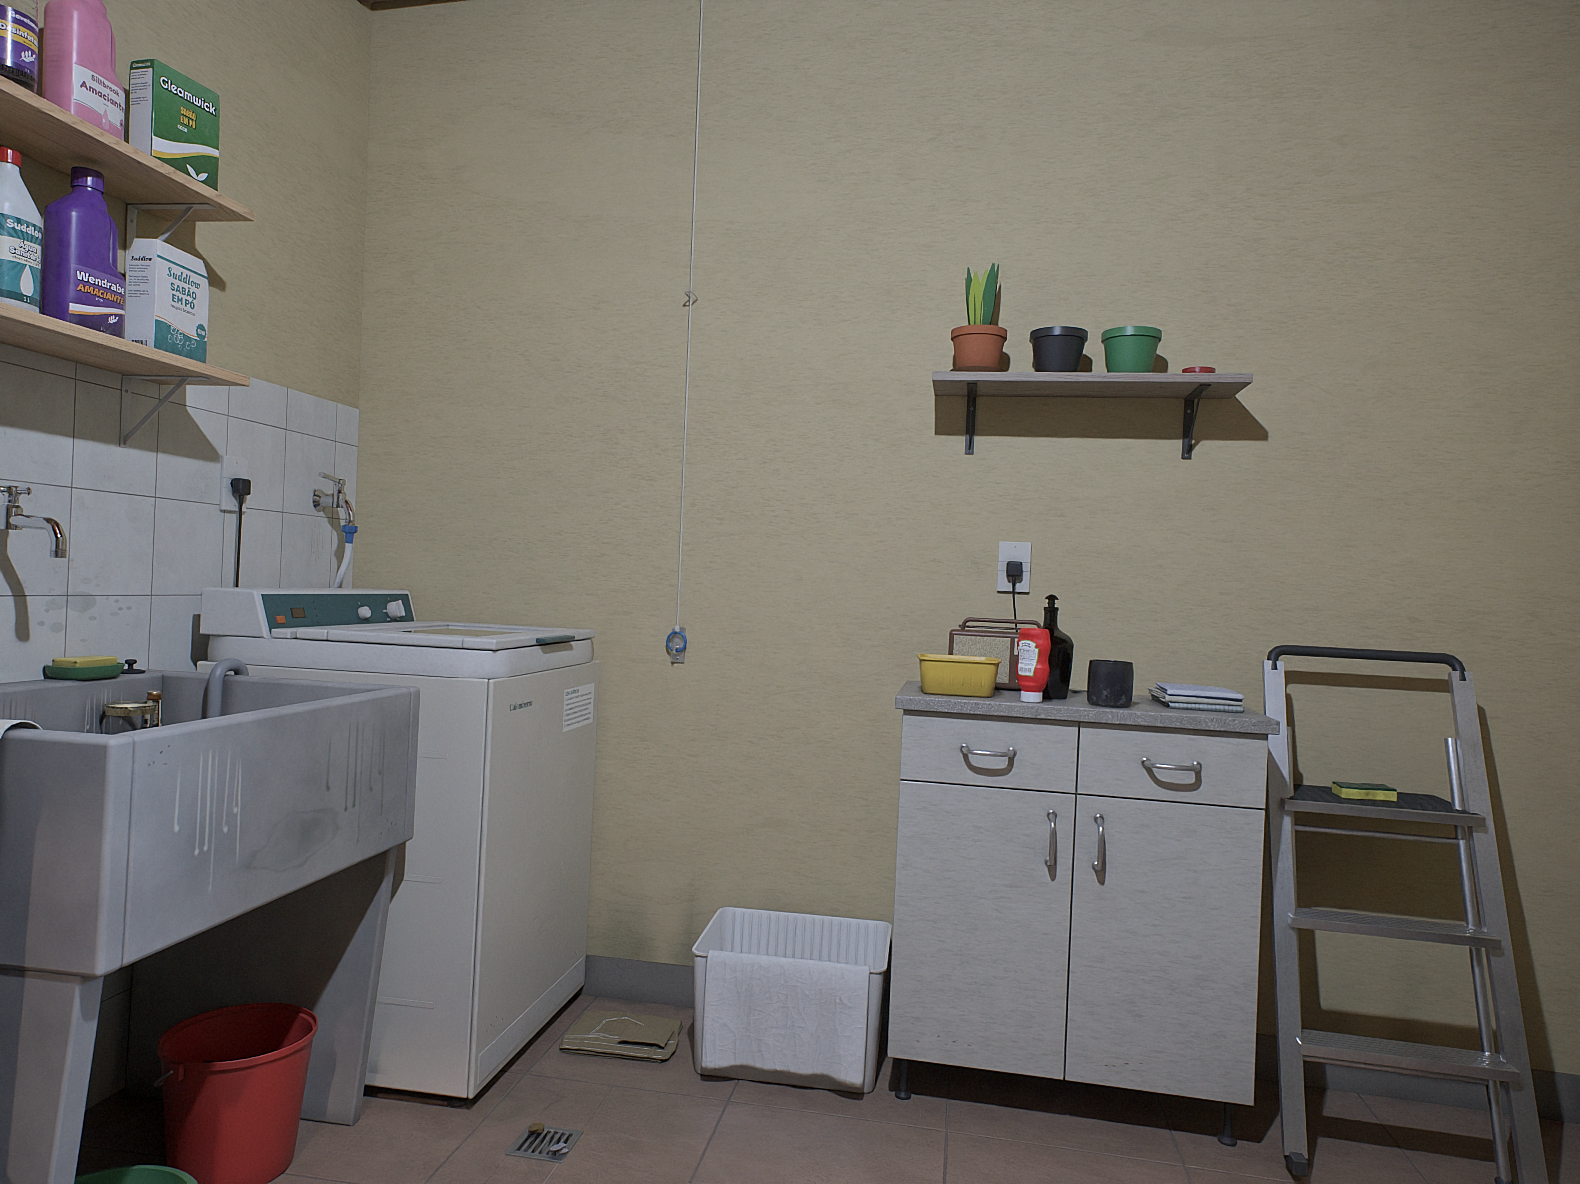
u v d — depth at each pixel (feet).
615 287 8.984
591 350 9.021
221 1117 5.925
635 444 8.951
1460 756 7.349
